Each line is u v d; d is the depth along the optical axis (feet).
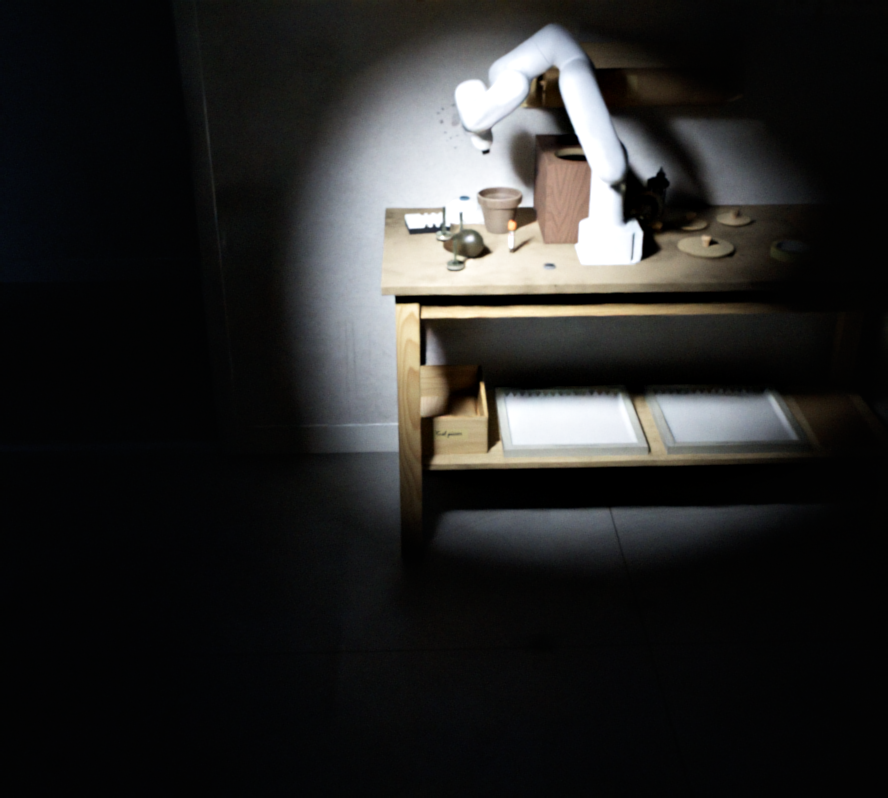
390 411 10.755
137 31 13.431
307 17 9.044
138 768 7.306
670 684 8.029
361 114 9.425
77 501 10.121
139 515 9.924
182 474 10.539
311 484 10.392
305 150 9.546
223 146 9.501
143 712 7.760
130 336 13.294
